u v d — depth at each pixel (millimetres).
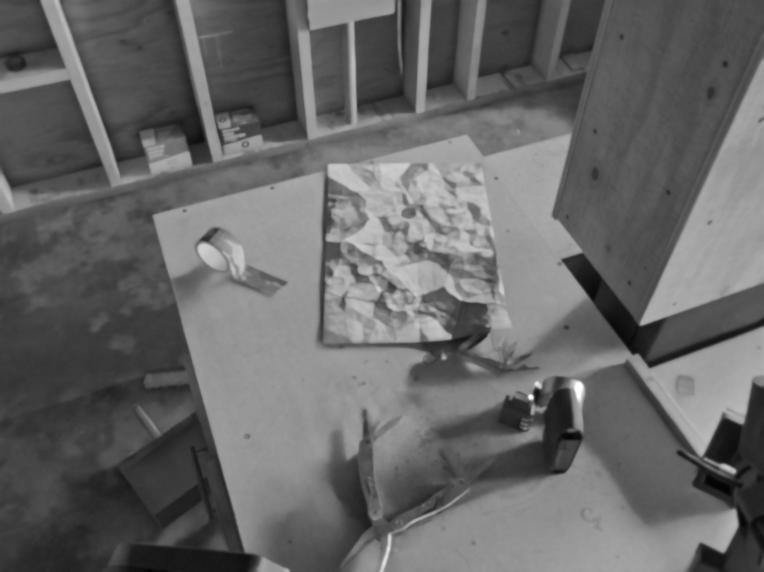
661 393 939
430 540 828
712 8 656
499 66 3103
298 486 870
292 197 1199
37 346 2217
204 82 2466
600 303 1106
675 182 771
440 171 1241
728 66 658
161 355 2199
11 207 2530
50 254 2466
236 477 876
